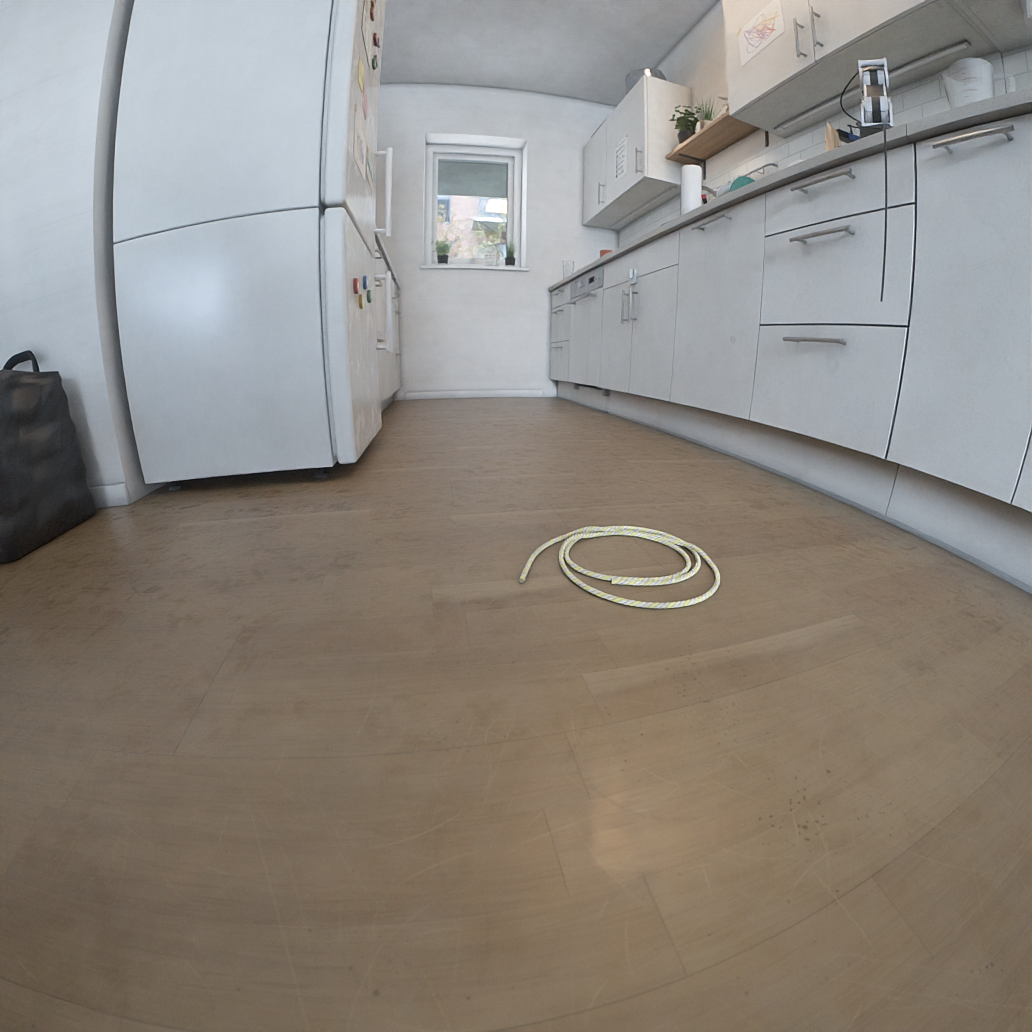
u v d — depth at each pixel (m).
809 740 0.298
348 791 0.265
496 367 3.254
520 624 0.474
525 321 3.155
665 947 0.168
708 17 1.364
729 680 0.379
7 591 0.441
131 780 0.232
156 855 0.185
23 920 0.108
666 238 1.481
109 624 0.411
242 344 0.849
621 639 0.448
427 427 1.821
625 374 2.025
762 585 0.553
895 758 0.262
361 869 0.211
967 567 0.585
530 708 0.354
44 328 0.642
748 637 0.443
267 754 0.285
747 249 1.065
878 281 0.680
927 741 0.269
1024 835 0.159
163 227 0.685
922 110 0.684
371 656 0.412
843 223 0.722
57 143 0.470
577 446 1.442
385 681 0.379
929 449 0.641
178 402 0.856
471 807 0.261
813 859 0.202
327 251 0.815
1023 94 0.233
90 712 0.281
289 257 0.799
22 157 0.445
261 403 0.913
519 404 2.785
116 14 0.373
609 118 2.163
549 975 0.158
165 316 0.770
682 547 0.674
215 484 1.012
